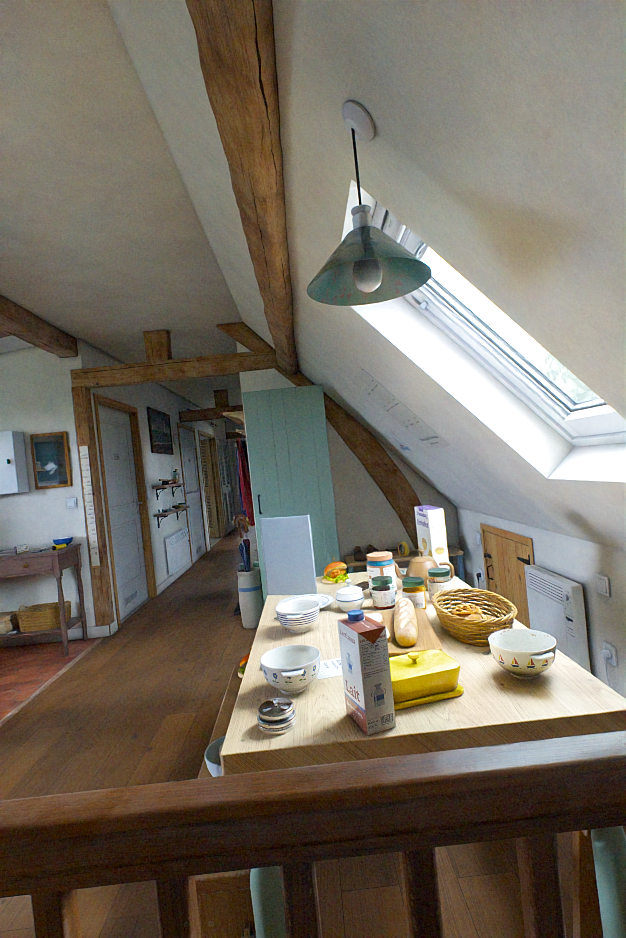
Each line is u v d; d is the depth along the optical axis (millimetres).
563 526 2286
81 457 4053
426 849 438
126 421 5144
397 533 4121
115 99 1601
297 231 1637
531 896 442
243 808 426
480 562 3661
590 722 866
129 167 1950
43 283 2943
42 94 1551
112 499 4569
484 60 668
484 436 2019
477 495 3106
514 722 864
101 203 2177
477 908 1321
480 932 1254
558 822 431
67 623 3860
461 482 3128
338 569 2007
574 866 1141
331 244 1528
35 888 423
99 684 3089
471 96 729
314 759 857
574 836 1138
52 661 3599
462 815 421
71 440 4067
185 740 2322
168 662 3345
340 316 2069
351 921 1320
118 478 4767
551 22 571
